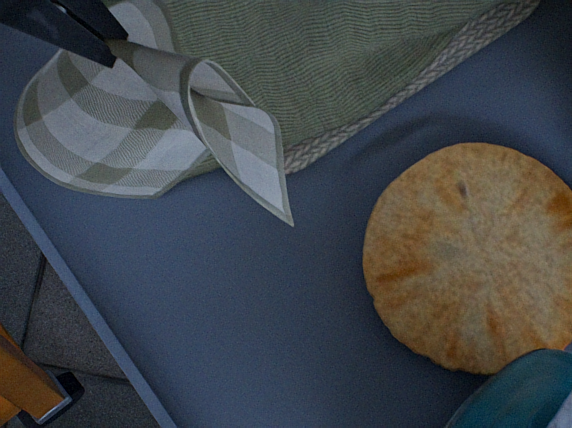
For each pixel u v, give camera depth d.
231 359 0.697
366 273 0.691
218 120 0.592
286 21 0.721
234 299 0.704
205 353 0.698
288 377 0.696
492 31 0.731
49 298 1.575
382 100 0.718
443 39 0.726
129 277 0.706
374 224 0.696
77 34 0.542
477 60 0.732
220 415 0.691
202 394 0.694
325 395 0.694
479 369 0.683
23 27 0.514
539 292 0.691
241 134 0.601
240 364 0.697
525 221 0.698
